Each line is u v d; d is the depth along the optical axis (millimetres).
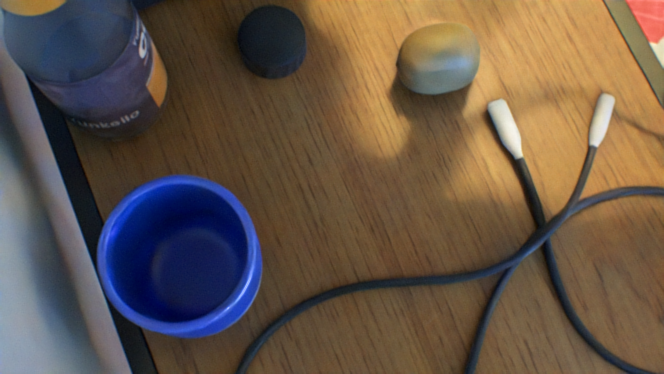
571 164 536
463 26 517
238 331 510
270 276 518
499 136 536
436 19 562
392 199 530
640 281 517
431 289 516
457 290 516
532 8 564
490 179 534
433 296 515
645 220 527
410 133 542
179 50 557
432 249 522
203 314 503
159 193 468
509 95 548
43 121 545
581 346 507
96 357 519
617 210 528
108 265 451
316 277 518
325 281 517
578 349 507
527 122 543
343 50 556
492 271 510
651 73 552
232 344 508
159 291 507
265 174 535
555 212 528
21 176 519
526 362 505
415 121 544
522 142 540
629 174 534
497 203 530
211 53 556
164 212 498
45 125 544
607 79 551
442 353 506
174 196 479
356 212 528
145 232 501
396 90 549
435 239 524
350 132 542
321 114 545
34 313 433
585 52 556
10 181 490
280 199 531
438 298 515
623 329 510
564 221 527
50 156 624
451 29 510
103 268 446
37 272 469
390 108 546
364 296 515
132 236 486
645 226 526
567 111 545
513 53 556
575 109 545
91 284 585
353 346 507
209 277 510
